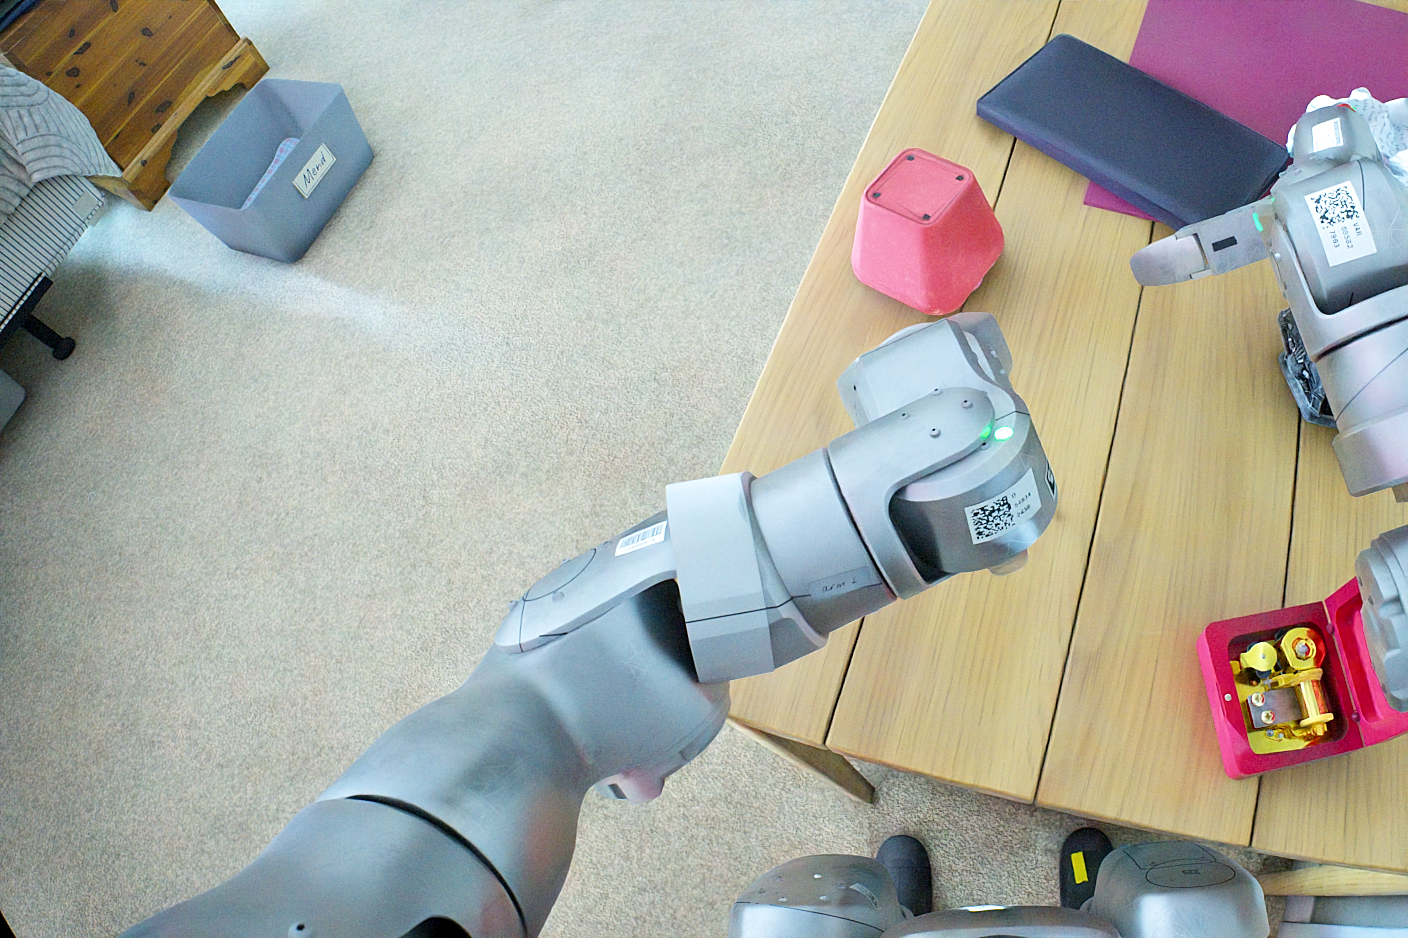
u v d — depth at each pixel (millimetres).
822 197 1689
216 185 1651
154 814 1081
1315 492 555
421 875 165
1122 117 703
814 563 282
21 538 1332
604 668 264
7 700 1165
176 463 1417
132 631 1240
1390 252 304
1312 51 775
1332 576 525
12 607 1257
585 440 1428
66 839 1050
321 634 1248
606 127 1822
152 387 1512
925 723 489
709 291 1580
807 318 638
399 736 205
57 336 1538
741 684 503
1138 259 478
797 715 493
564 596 271
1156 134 692
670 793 1135
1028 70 737
